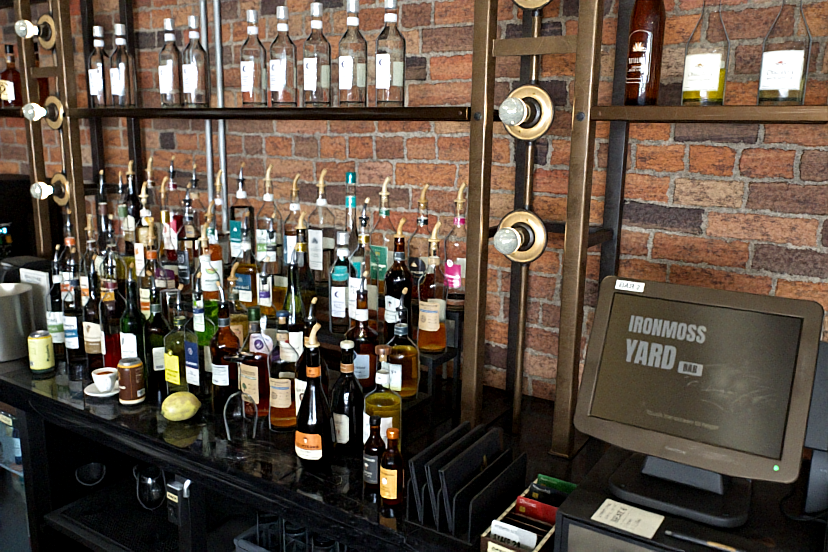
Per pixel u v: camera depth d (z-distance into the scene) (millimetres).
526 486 1501
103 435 1825
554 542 1212
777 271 1621
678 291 1235
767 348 1146
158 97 2689
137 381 1884
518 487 1460
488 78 1585
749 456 1117
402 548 1326
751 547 1102
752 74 1582
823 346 1106
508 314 2020
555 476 1547
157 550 2002
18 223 2981
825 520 1172
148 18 2646
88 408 1875
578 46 1457
